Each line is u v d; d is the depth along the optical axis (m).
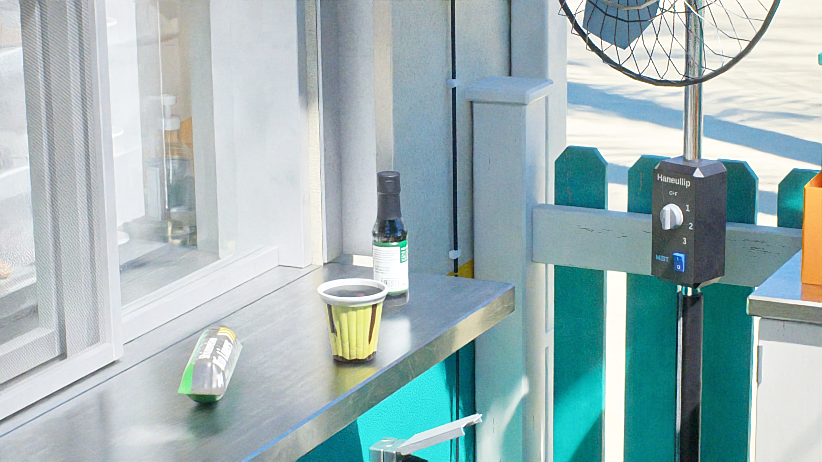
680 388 3.149
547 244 3.357
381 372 2.491
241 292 2.812
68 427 2.316
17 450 2.249
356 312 2.491
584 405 3.439
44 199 2.385
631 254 3.298
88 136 2.451
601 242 3.316
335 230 2.947
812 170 3.187
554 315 3.424
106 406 2.381
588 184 3.344
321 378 2.466
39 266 2.388
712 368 3.327
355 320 2.496
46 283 2.530
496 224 3.358
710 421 3.350
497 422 3.442
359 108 2.909
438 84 3.223
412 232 3.190
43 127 2.369
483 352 3.423
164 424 2.322
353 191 2.944
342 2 2.882
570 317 3.413
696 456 3.176
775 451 2.774
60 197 2.412
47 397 2.414
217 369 2.368
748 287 3.269
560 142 3.509
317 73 2.869
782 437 2.766
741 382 3.311
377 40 2.830
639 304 3.355
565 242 3.342
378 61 2.839
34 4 2.442
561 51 3.474
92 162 2.464
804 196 2.748
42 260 2.393
